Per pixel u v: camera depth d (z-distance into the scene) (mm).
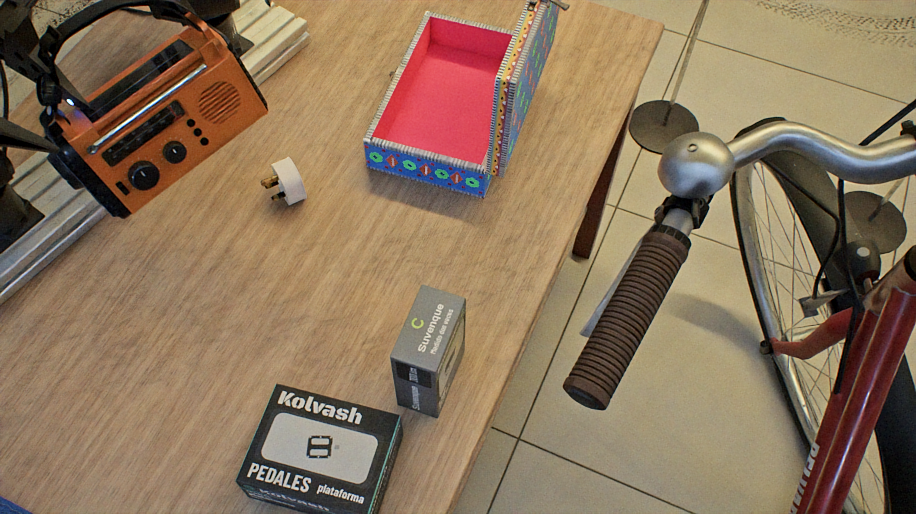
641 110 1929
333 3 1237
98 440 884
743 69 2008
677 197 577
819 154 594
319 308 965
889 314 732
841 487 797
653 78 1993
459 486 864
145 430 889
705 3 1584
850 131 1901
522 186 1056
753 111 1936
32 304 972
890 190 1662
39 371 927
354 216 1034
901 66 2010
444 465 865
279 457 810
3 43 621
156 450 877
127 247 1012
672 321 1647
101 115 635
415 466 865
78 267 998
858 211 1767
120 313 964
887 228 1745
